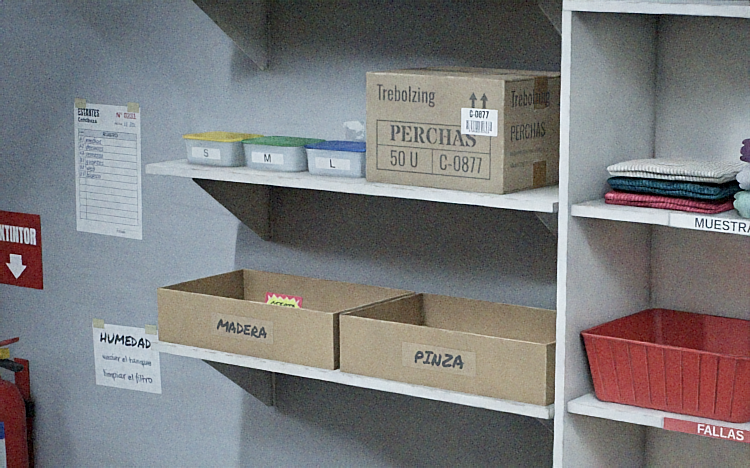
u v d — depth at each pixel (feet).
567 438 9.857
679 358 9.417
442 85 9.957
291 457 12.320
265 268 12.110
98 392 13.254
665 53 10.121
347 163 10.522
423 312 11.354
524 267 10.970
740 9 8.733
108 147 12.699
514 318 10.986
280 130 11.803
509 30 10.690
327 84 11.515
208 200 12.273
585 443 10.050
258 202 11.852
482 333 11.138
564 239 9.553
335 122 11.540
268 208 11.952
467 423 11.441
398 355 10.432
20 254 13.421
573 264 9.643
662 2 9.021
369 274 11.633
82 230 13.008
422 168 10.146
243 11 11.435
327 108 11.553
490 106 9.805
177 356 12.727
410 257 11.426
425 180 10.151
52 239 13.208
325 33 11.443
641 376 9.598
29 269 13.398
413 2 11.026
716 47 9.940
